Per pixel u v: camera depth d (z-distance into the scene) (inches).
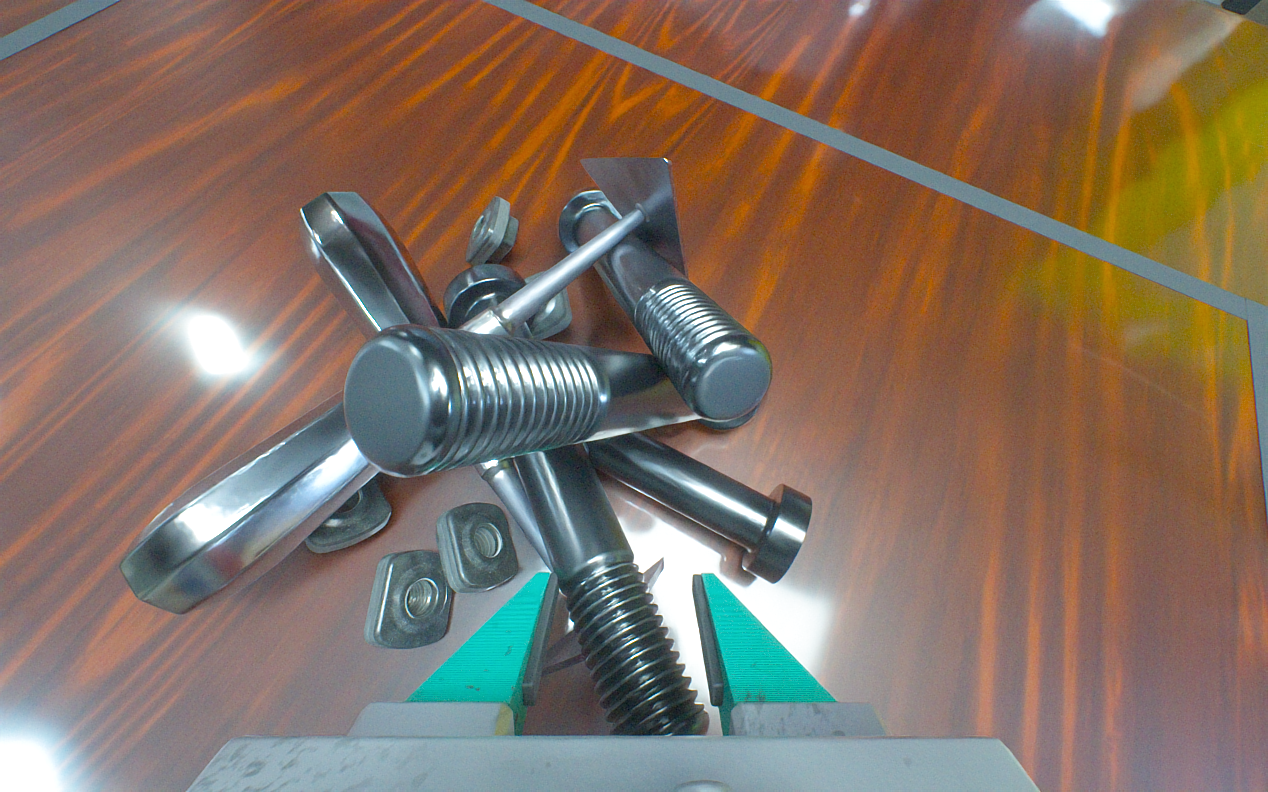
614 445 6.46
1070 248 10.12
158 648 5.78
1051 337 9.06
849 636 6.55
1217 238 10.68
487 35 11.31
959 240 9.91
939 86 12.13
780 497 6.17
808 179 10.26
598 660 3.86
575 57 11.27
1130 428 8.38
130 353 7.28
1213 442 8.41
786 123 10.96
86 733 5.40
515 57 11.07
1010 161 11.14
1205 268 10.24
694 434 7.58
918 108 11.67
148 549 4.68
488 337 2.65
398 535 6.56
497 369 2.48
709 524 6.32
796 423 7.82
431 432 2.13
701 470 6.41
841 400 8.08
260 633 5.94
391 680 5.87
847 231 9.73
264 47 10.42
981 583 7.02
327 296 8.01
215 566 4.78
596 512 4.53
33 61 9.62
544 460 4.88
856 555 7.02
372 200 8.94
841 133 10.99
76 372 7.09
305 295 7.98
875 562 7.00
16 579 5.94
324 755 1.98
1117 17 14.47
